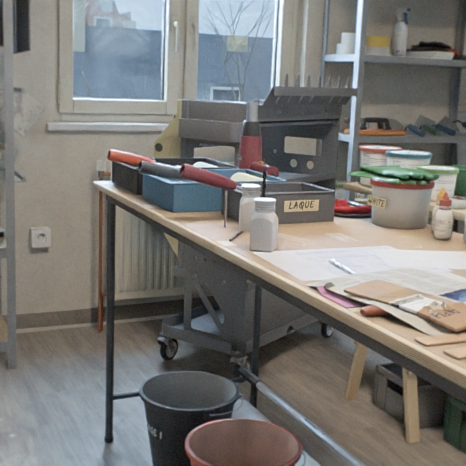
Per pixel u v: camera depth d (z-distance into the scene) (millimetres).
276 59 3772
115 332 3434
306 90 2849
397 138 3634
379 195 1764
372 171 1818
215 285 2918
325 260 1415
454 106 4136
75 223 3393
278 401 2352
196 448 1985
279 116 2845
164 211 1853
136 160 2171
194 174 1696
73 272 3430
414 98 4040
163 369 3027
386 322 1064
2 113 2934
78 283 3449
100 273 3371
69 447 2370
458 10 4037
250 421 2062
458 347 974
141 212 1916
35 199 3301
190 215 1814
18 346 3212
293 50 3787
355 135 3529
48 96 3246
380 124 3979
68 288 3433
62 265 3403
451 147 4171
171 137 2945
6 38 2745
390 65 3940
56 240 3371
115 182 2263
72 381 2874
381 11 3860
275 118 2831
